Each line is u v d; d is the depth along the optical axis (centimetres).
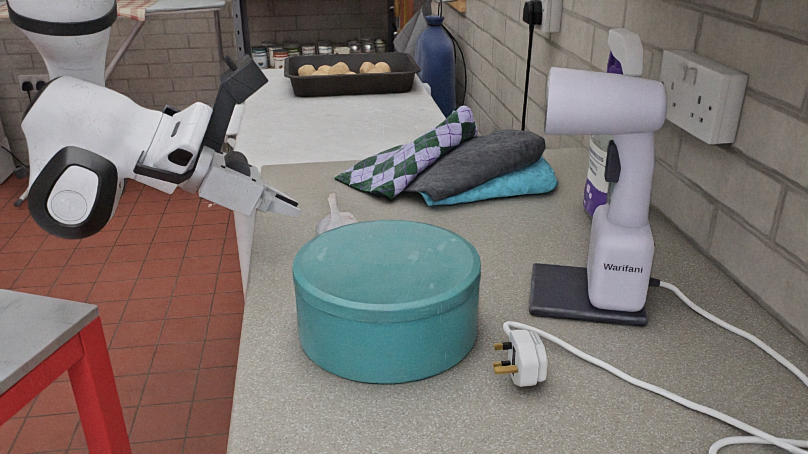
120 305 249.2
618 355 72.2
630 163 72.8
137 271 271.5
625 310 77.0
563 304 78.9
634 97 68.3
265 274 87.8
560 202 107.6
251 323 77.9
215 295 255.1
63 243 293.5
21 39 350.4
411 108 172.1
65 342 83.0
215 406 200.1
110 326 237.2
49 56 81.0
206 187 82.3
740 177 83.9
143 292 257.3
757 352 72.6
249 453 59.9
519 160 108.3
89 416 91.7
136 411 198.3
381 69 189.3
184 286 261.0
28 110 76.0
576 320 78.1
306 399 66.2
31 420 195.2
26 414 197.4
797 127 73.5
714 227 90.1
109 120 77.9
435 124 160.2
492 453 59.7
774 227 78.3
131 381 210.5
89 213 79.0
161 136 80.4
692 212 95.2
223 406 200.1
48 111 75.9
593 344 74.0
